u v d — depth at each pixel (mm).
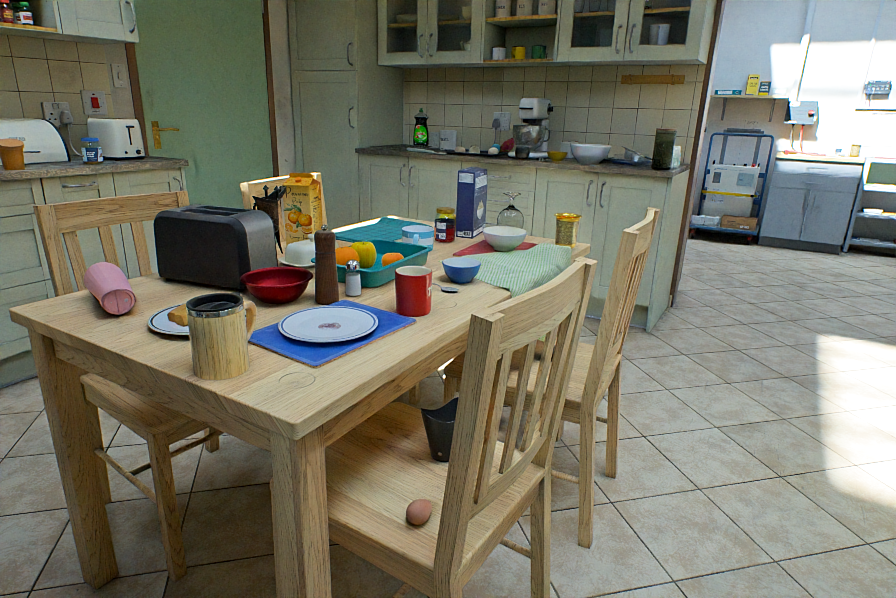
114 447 2036
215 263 1355
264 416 846
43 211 1460
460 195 1956
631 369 2759
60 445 1318
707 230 6014
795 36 5212
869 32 4940
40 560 1531
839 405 2466
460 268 1443
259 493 1816
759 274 4461
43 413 2241
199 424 1451
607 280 3268
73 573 1493
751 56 5425
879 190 5002
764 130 5527
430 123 4213
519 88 3797
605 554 1603
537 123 3553
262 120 3953
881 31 4898
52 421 1306
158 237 1395
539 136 3393
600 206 3141
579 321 1097
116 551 1569
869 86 5006
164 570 1512
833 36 5072
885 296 3993
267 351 1047
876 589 1509
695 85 3261
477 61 3560
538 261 1676
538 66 3694
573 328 1078
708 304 3730
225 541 1614
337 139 4016
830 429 2275
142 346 1054
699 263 4742
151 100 3256
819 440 2196
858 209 5305
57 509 1725
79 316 1190
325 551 972
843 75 5108
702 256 4977
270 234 1413
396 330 1150
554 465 1999
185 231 1362
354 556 1573
